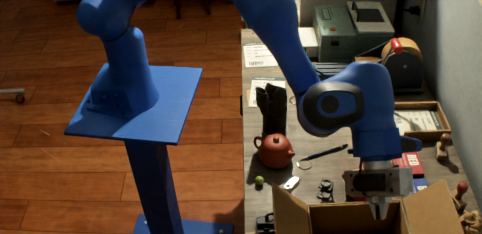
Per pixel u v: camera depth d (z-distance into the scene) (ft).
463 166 4.108
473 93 3.867
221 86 9.641
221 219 7.216
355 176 2.918
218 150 8.312
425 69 5.055
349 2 5.318
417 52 4.476
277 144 3.957
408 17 5.516
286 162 3.997
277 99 4.175
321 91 2.791
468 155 3.998
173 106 4.566
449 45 4.345
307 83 3.213
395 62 4.513
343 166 4.059
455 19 4.150
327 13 5.228
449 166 3.987
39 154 8.376
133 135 4.286
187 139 8.543
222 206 7.402
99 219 7.266
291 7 2.919
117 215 7.321
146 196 5.452
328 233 3.536
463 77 4.065
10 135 8.788
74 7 12.570
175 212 5.888
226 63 10.227
